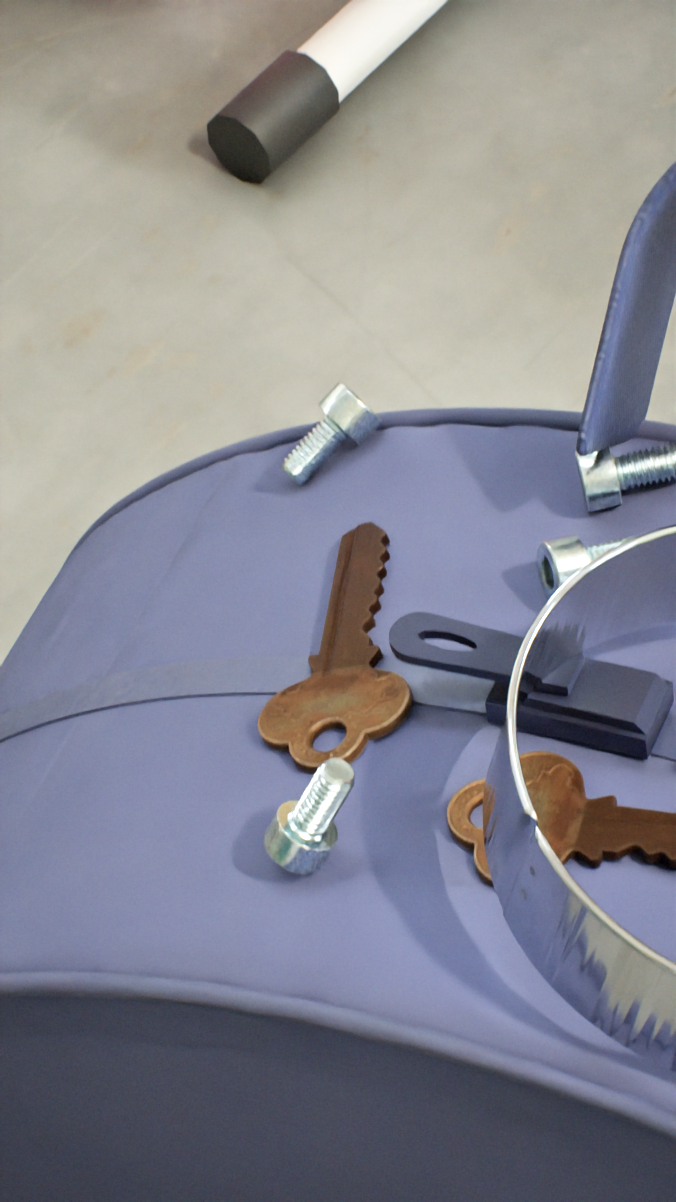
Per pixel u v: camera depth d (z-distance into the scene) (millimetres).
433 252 1165
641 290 542
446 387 1124
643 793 516
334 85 1191
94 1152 555
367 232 1173
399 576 558
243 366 1135
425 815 519
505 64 1224
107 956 521
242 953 510
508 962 498
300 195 1186
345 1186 529
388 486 576
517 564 551
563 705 518
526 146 1196
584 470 549
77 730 573
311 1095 515
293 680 549
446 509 566
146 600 592
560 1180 503
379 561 559
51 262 1171
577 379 1123
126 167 1200
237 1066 518
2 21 1253
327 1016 497
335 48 1197
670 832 506
